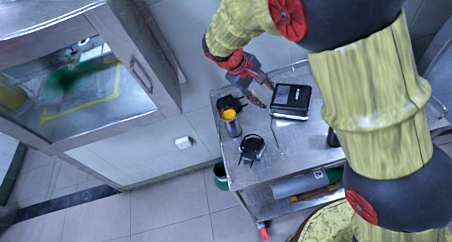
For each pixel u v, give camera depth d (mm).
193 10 874
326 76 212
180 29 922
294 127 953
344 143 251
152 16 861
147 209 1821
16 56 650
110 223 1827
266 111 1024
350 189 276
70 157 1427
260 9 249
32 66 1071
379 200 245
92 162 1518
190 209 1745
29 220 2007
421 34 1200
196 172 1891
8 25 649
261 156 913
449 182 228
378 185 245
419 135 215
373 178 246
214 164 1880
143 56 737
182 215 1735
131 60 738
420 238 271
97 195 1985
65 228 1889
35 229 1947
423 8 1072
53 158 2325
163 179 1906
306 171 952
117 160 1557
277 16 207
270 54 1109
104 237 1777
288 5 185
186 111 1308
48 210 2015
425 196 227
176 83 1040
